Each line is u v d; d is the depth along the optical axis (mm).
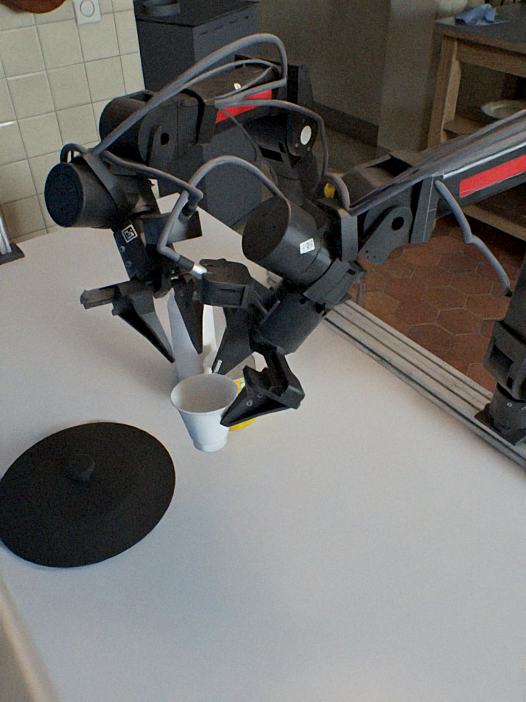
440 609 712
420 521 804
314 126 835
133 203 653
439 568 752
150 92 673
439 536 786
